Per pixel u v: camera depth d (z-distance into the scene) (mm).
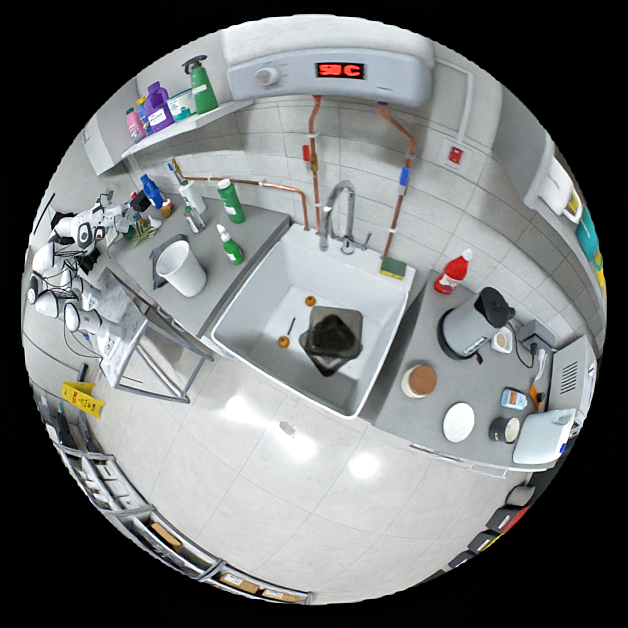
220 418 1350
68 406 945
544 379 465
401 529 847
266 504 1044
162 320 1735
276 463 1200
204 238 872
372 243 806
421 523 841
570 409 184
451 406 513
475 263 581
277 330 1036
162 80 280
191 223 826
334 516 982
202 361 1413
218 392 1437
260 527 936
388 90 148
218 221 915
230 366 1523
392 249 774
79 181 626
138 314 846
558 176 74
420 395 485
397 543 771
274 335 1026
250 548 808
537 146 71
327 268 880
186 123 343
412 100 148
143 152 825
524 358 528
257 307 924
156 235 948
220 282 754
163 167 927
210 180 854
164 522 761
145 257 879
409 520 881
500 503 668
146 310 1644
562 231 125
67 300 458
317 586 516
